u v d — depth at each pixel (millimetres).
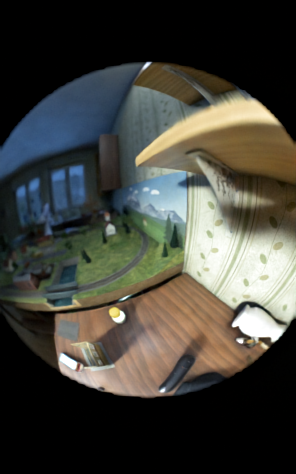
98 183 1977
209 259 282
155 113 261
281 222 74
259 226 128
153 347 133
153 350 124
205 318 192
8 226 836
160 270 352
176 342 141
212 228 255
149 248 523
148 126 348
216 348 84
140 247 538
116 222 1027
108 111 632
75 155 1490
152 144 96
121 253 492
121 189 1154
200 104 99
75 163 1696
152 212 559
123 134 692
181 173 296
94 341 129
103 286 295
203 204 264
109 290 281
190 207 314
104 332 167
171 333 171
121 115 616
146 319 222
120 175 1069
